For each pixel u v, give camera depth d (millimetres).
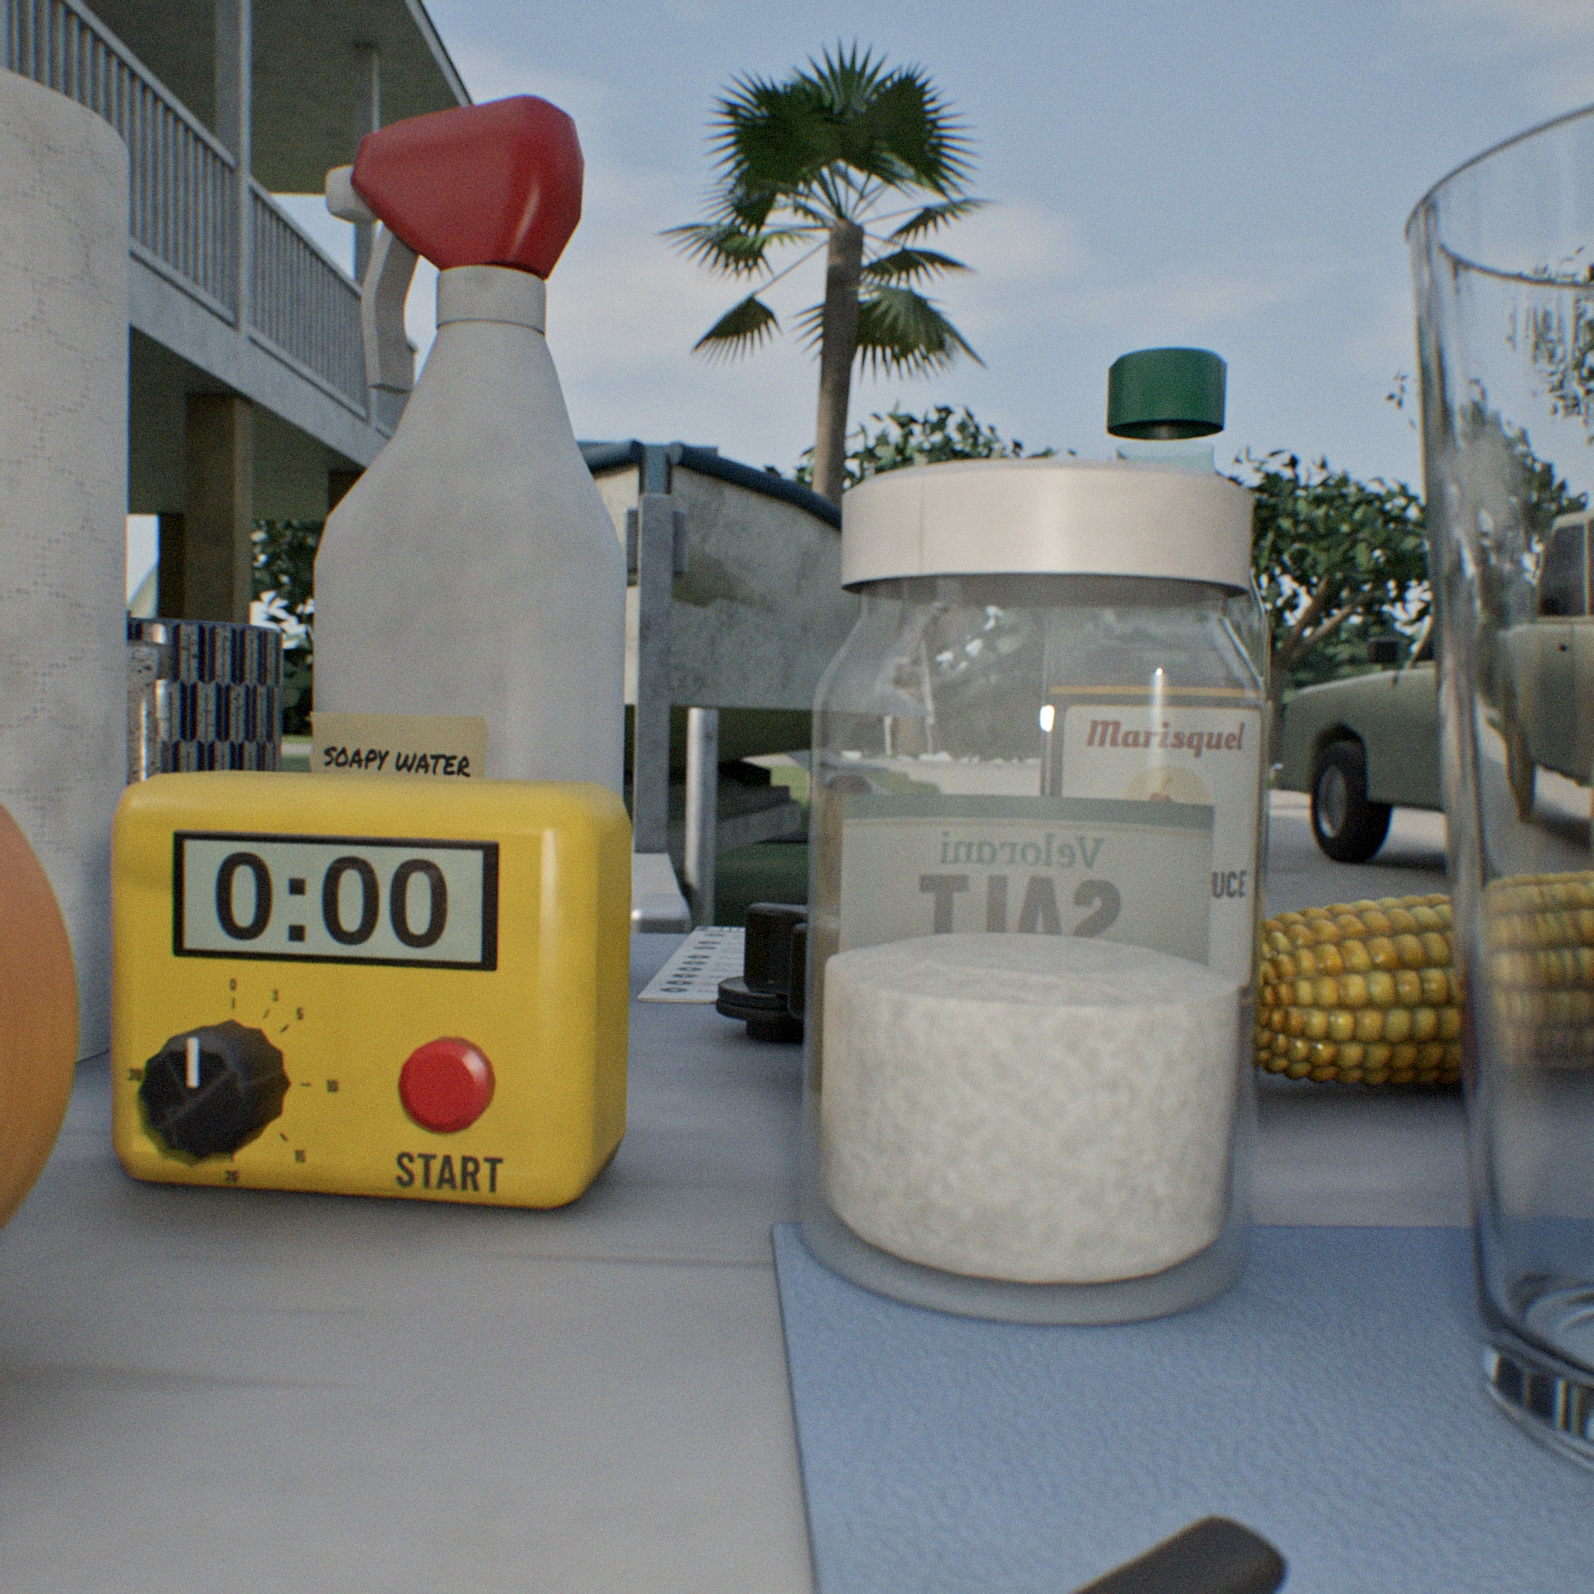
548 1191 266
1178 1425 188
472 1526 166
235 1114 257
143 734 474
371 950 266
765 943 375
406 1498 171
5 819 204
